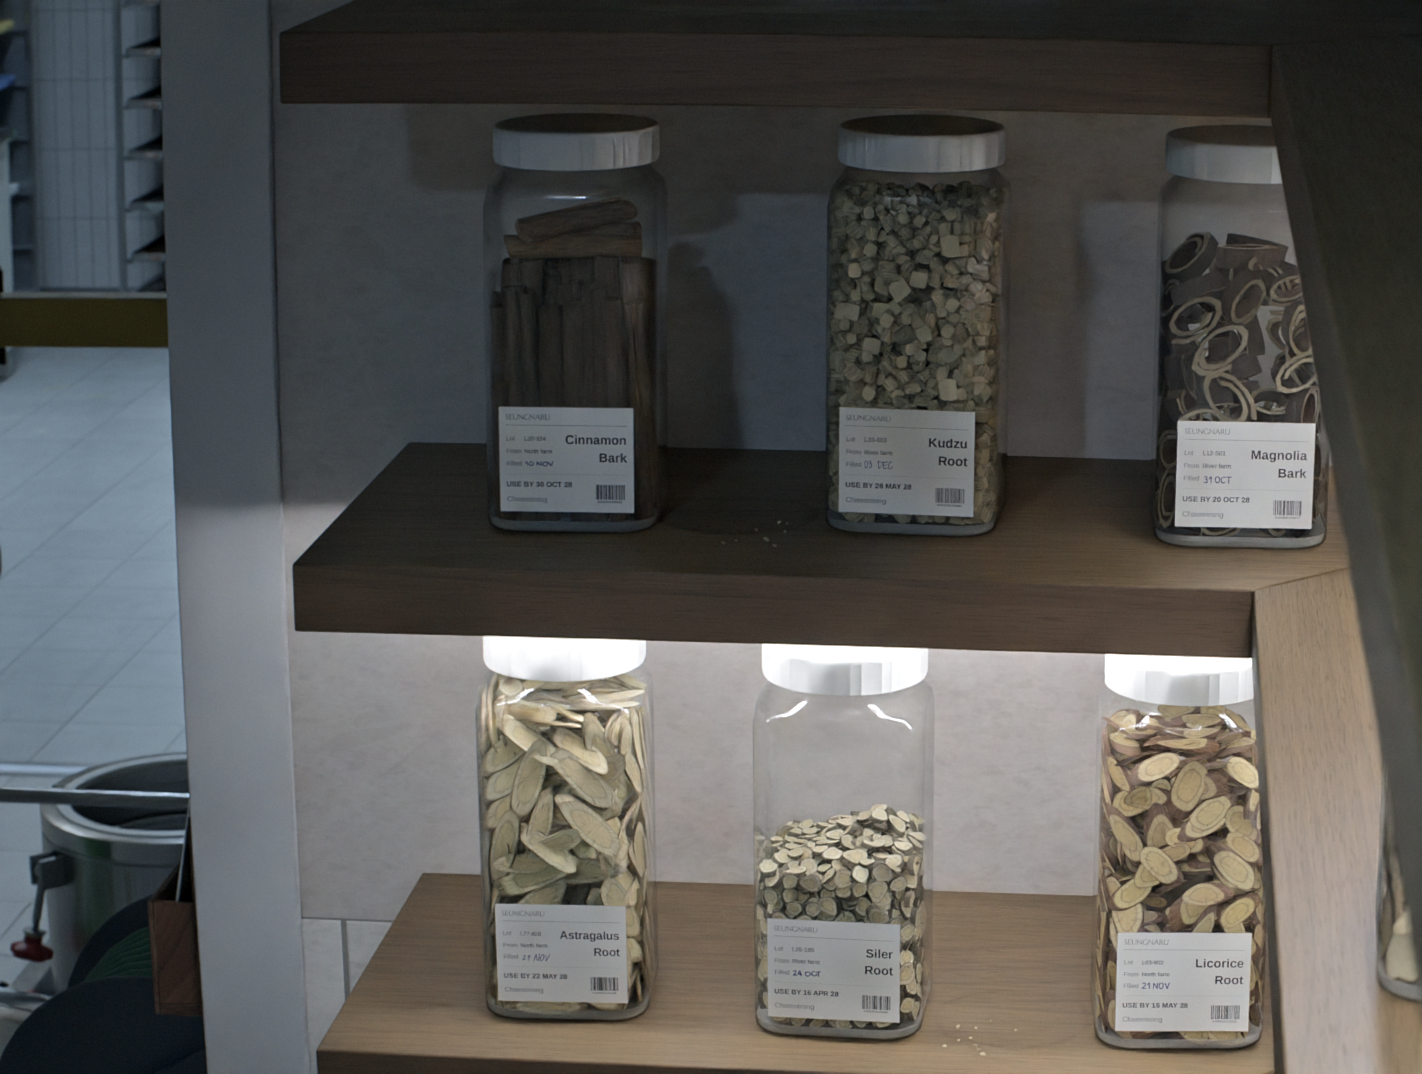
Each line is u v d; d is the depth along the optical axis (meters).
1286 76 1.526
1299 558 1.792
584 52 1.657
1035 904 2.060
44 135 12.889
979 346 1.786
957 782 2.059
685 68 1.659
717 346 1.984
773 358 1.985
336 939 2.098
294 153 1.954
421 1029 1.849
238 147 1.945
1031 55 1.654
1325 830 1.385
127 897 4.527
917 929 1.867
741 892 2.066
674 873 2.080
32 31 12.767
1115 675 1.813
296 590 1.741
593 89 1.662
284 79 1.663
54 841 4.571
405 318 1.982
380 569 1.737
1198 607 1.734
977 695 2.043
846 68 1.657
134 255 12.451
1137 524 1.851
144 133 12.883
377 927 2.095
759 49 1.655
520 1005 1.861
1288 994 1.217
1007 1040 1.860
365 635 2.040
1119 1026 1.843
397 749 2.061
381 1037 1.836
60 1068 2.407
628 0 1.802
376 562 1.742
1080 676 2.038
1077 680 2.039
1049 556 1.782
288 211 1.964
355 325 1.984
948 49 1.654
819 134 1.946
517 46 1.657
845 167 1.951
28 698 8.198
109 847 4.510
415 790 2.068
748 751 2.056
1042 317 1.975
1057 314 1.974
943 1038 1.861
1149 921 1.842
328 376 1.993
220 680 2.042
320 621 1.746
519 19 1.707
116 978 2.386
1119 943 1.828
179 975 2.110
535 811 1.828
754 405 1.994
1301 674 1.592
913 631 1.741
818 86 1.660
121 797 4.134
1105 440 1.996
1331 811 1.407
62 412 11.249
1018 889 2.079
